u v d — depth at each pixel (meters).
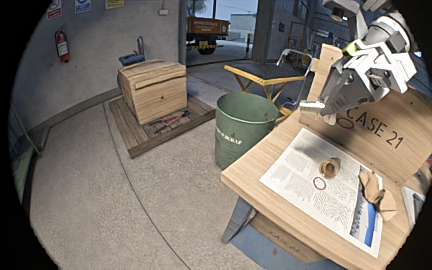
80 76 1.398
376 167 0.236
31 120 0.907
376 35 0.076
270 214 0.187
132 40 1.753
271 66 1.403
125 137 1.118
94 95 1.720
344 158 0.271
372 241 0.108
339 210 0.171
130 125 1.257
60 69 1.084
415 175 0.191
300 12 5.780
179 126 1.326
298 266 0.451
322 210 0.176
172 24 2.065
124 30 1.560
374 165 0.240
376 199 0.163
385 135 0.201
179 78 1.326
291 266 0.457
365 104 0.224
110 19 1.292
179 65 1.314
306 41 7.015
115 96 2.026
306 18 6.654
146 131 1.207
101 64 1.582
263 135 0.839
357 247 0.111
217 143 1.010
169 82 1.269
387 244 0.089
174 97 1.399
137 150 1.097
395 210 0.120
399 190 0.170
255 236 0.610
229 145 0.907
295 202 0.193
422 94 0.103
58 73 1.082
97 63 1.523
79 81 1.419
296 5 4.592
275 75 1.095
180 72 1.274
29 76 0.683
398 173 0.181
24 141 0.797
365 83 0.084
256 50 4.665
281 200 0.197
